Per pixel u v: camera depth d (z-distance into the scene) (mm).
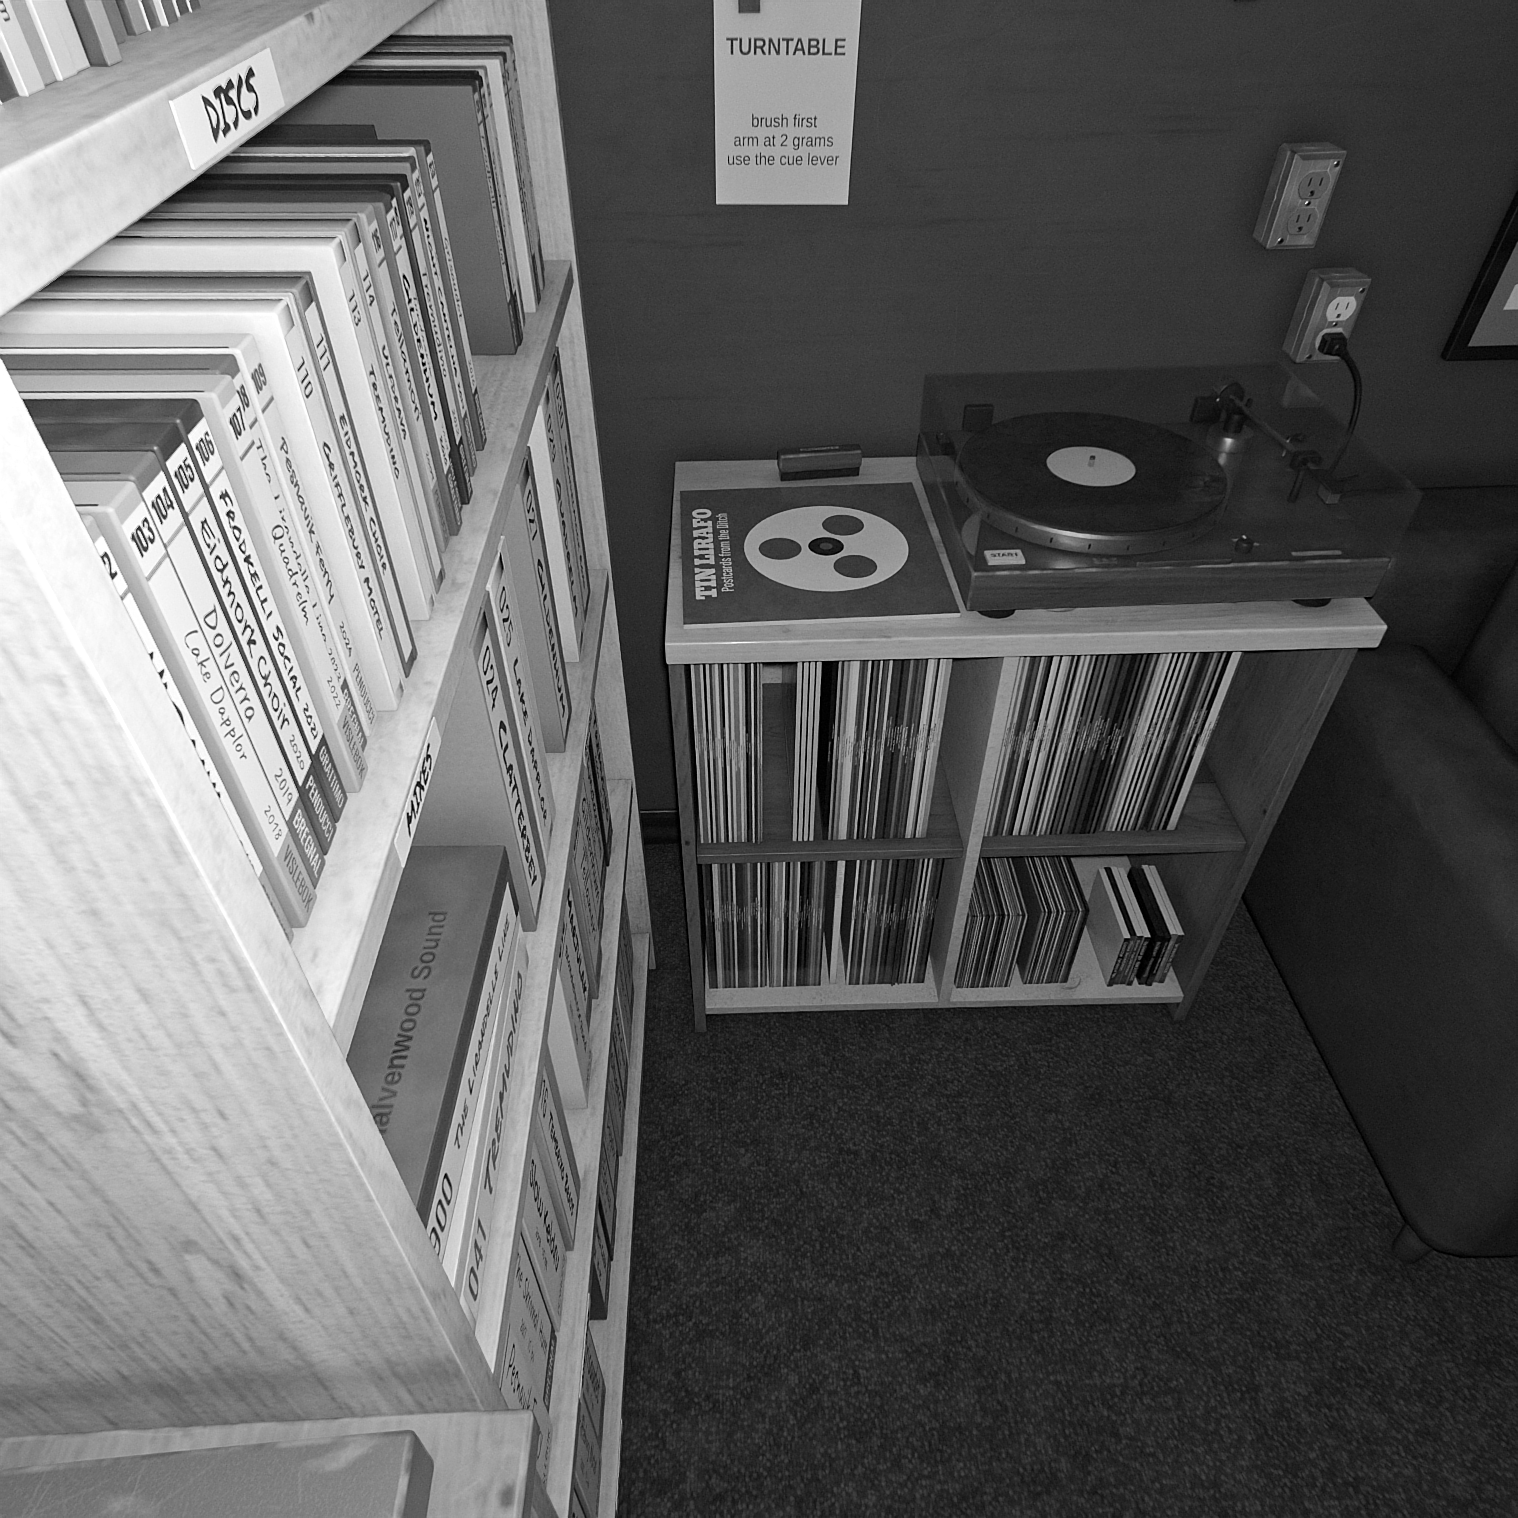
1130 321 1392
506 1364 732
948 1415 1306
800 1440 1287
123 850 279
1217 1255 1447
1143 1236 1466
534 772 860
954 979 1695
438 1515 483
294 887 405
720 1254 1450
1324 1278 1426
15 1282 449
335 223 472
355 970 407
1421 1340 1371
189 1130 374
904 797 1415
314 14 395
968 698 1408
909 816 1440
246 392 384
